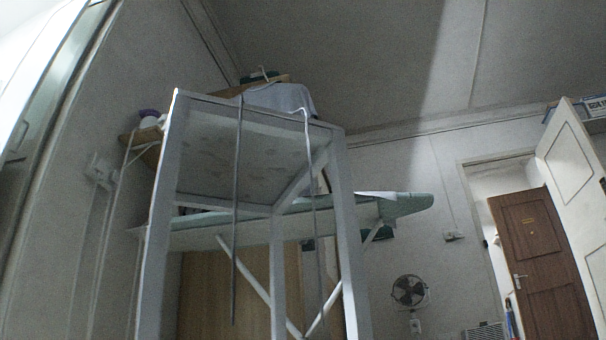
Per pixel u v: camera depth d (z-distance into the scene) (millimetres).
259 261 1547
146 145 1391
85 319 985
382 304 2793
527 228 3669
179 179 866
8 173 961
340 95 3212
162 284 435
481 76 3033
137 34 1583
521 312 3227
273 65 2859
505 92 3223
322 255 2200
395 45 2723
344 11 2436
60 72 1220
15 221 858
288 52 2749
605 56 2743
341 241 605
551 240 3510
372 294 2859
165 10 1898
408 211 1214
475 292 2632
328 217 1189
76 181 1083
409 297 2566
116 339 1097
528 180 4370
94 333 1005
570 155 2457
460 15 2459
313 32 2591
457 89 3183
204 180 876
